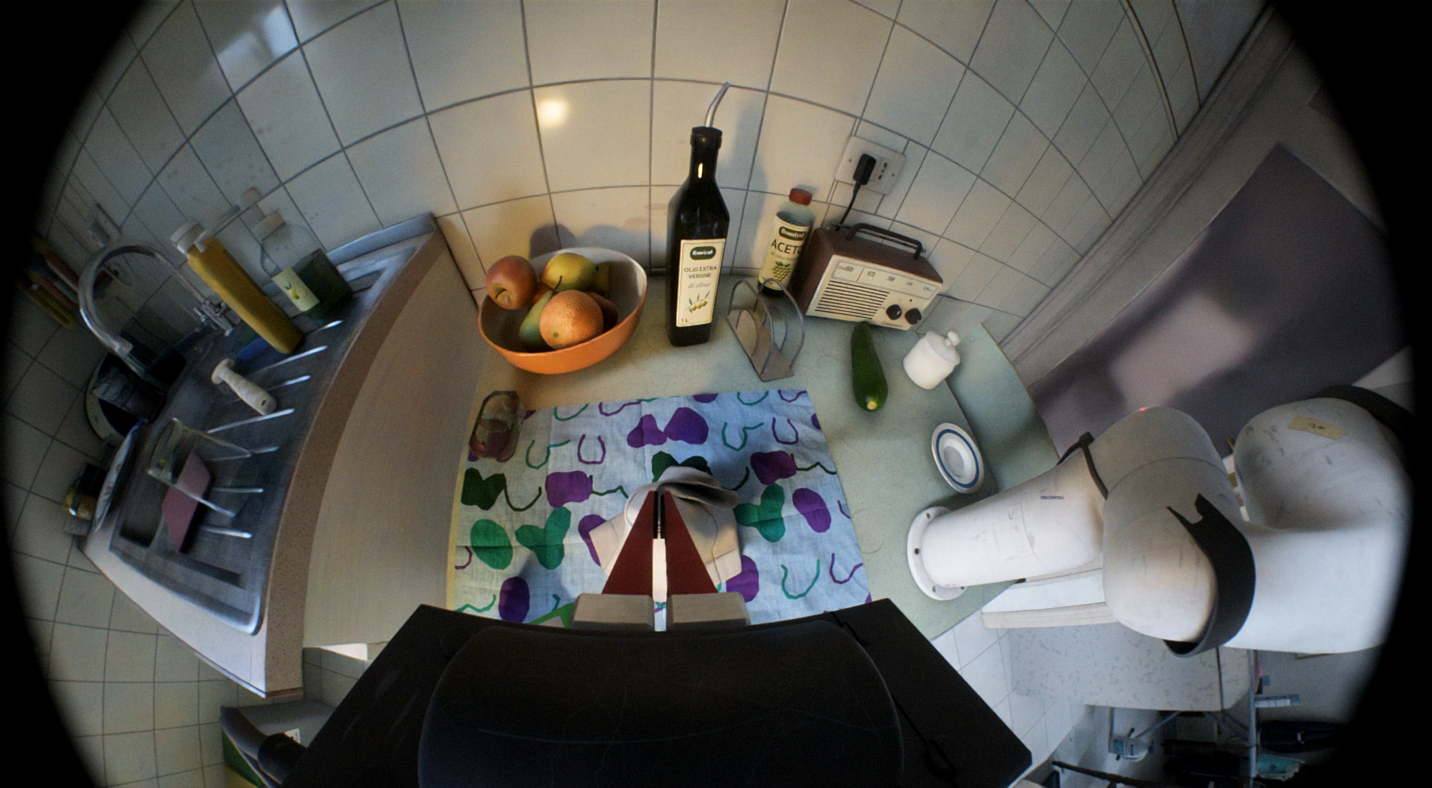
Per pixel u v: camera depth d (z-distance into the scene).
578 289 0.348
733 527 0.287
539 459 0.318
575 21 0.150
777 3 0.154
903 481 0.360
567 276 0.326
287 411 0.146
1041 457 0.381
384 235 0.273
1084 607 0.480
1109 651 0.386
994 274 0.559
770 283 0.480
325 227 0.215
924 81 0.217
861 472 0.359
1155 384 0.346
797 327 0.478
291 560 0.104
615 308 0.375
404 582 0.233
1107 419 0.515
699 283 0.331
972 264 0.534
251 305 0.110
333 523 0.156
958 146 0.297
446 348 0.374
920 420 0.416
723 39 0.195
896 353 0.487
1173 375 0.287
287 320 0.161
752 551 0.299
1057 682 0.526
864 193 0.398
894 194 0.396
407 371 0.286
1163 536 0.051
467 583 0.239
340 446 0.177
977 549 0.223
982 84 0.195
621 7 0.147
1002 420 0.477
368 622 0.164
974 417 0.547
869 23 0.162
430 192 0.266
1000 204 0.382
